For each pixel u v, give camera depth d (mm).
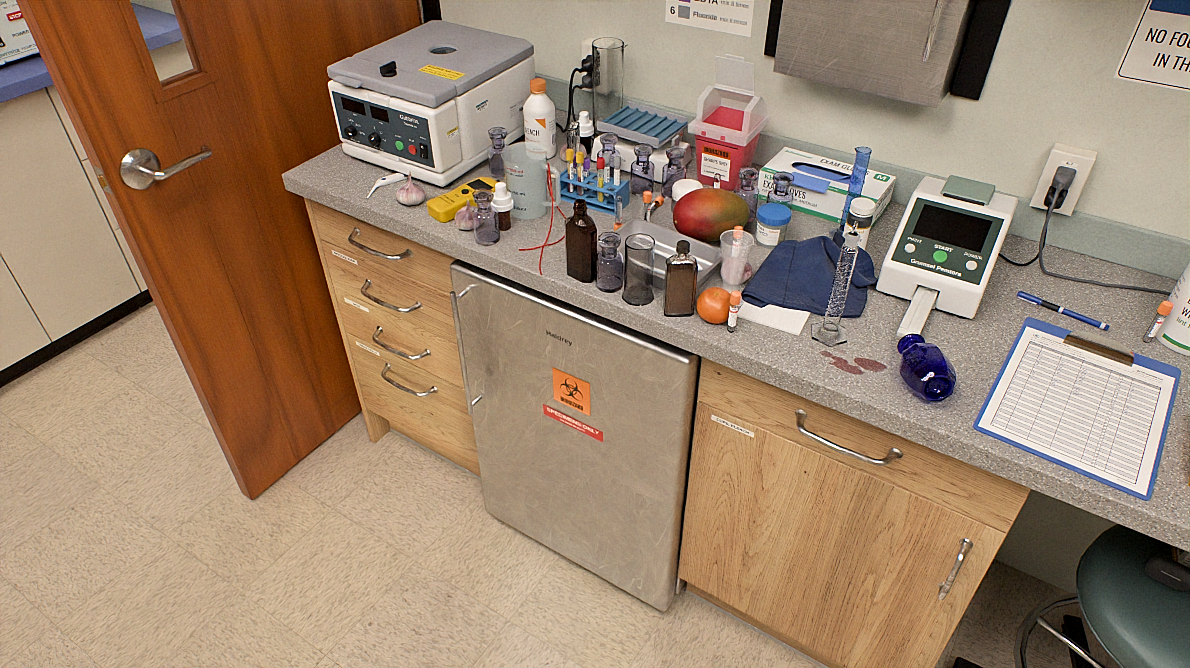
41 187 2382
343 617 1925
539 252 1508
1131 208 1412
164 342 2724
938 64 1374
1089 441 1123
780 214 1475
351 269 1887
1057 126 1406
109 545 2091
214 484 2245
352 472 2273
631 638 1876
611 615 1922
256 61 1726
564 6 1841
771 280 1420
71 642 1882
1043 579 1980
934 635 1451
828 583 1538
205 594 1977
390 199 1665
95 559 2058
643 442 1554
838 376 1237
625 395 1505
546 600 1955
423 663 1834
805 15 1454
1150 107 1314
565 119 1953
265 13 1704
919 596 1417
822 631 1634
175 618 1928
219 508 2180
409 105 1589
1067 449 1112
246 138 1772
